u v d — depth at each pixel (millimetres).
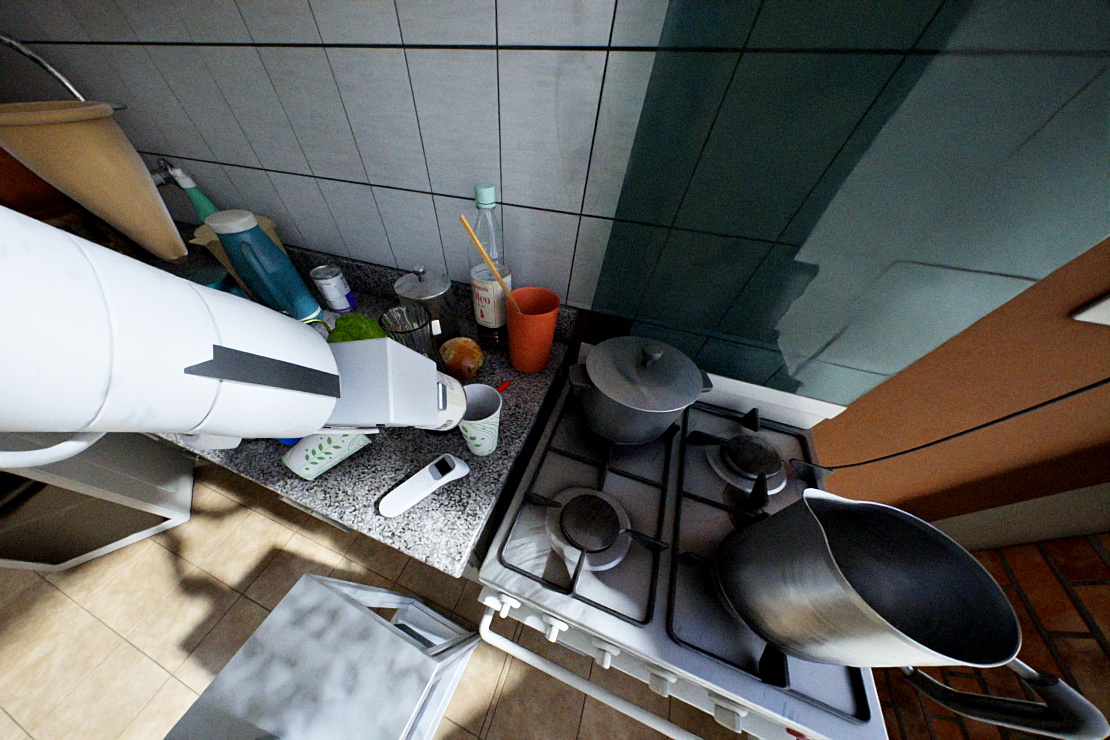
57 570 1137
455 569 359
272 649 445
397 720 399
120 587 1128
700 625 347
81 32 517
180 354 97
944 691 241
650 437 441
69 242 80
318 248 709
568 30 315
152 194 300
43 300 72
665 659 327
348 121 468
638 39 303
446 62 371
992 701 217
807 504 255
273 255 549
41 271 72
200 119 561
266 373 121
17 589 1121
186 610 1084
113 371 85
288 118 498
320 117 478
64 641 1025
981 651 206
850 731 293
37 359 73
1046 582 566
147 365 90
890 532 272
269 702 409
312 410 149
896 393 479
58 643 1021
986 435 477
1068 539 559
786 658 298
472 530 388
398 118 438
